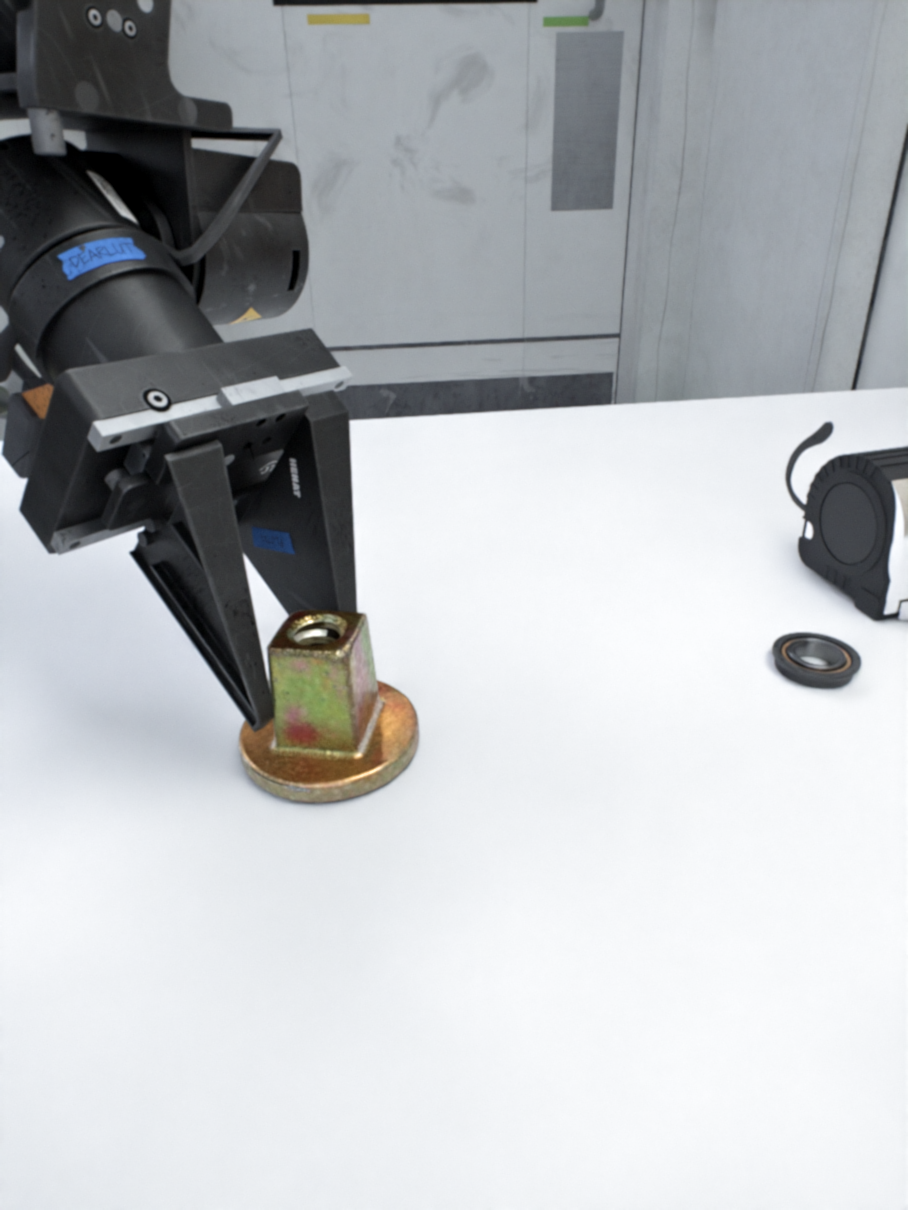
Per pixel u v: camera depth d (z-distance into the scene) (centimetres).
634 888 25.0
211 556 25.7
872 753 30.1
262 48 176.3
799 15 137.2
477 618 39.1
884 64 120.5
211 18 172.8
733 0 160.0
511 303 207.1
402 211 194.4
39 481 26.5
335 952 23.3
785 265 147.7
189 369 26.1
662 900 24.6
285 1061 20.6
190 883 25.6
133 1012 21.8
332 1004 21.9
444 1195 17.9
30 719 33.0
